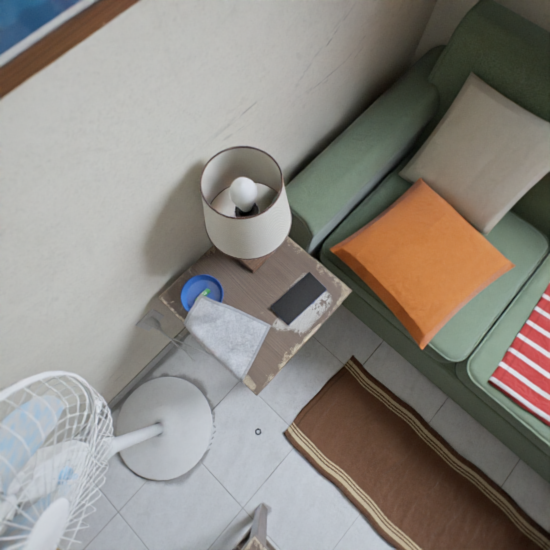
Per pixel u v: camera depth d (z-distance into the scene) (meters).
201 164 0.774
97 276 0.763
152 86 0.538
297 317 0.980
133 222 0.730
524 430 1.046
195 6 0.501
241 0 0.555
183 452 1.363
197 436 1.382
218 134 0.747
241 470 1.368
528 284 1.142
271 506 1.332
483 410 1.184
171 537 1.306
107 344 1.026
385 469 1.359
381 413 1.417
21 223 0.527
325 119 1.117
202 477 1.362
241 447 1.392
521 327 1.088
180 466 1.355
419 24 1.171
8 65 0.360
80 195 0.576
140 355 1.297
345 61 0.955
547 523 1.309
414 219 1.062
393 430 1.400
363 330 1.521
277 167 0.736
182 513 1.328
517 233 1.178
